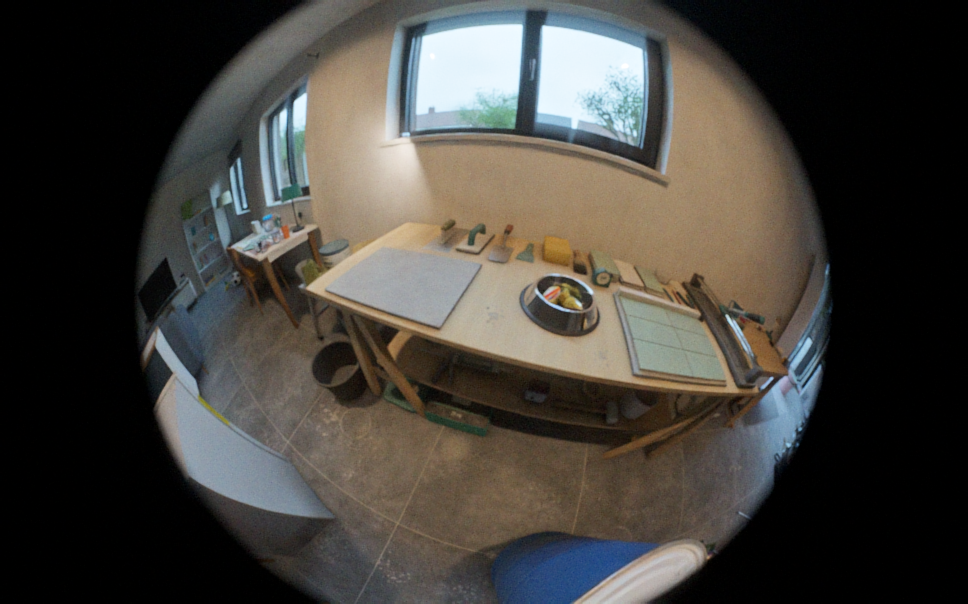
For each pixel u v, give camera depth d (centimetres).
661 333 48.9
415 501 65.5
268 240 117.5
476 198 97.8
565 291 58.7
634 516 49.3
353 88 68.1
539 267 77.9
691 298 70.8
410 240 91.7
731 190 44.5
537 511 63.9
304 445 72.6
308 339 134.4
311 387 103.8
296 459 63.7
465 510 64.7
